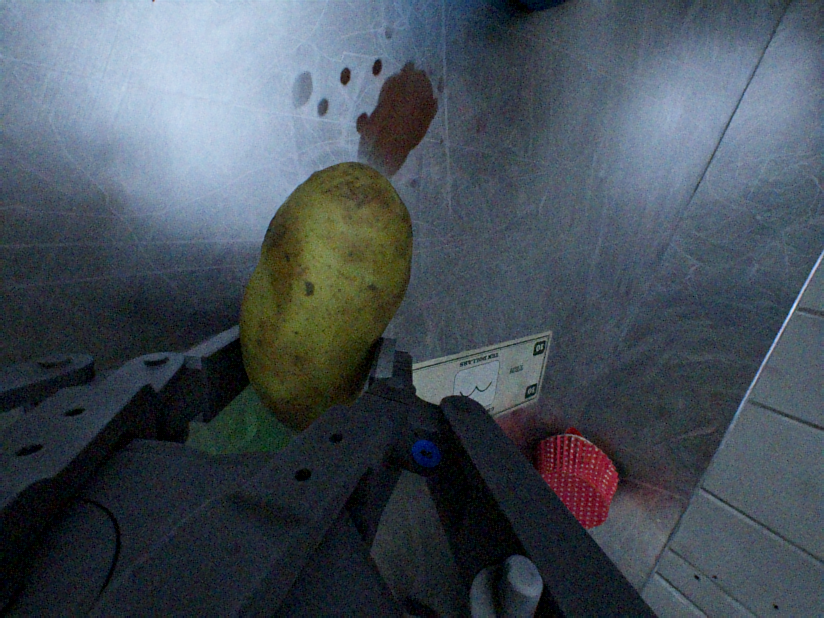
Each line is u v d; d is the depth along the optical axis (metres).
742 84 0.296
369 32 0.118
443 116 0.144
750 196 0.276
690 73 0.243
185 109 0.097
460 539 0.062
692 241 0.300
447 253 0.169
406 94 0.131
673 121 0.251
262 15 0.100
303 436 0.052
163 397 0.069
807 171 0.253
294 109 0.112
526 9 0.150
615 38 0.188
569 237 0.223
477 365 0.209
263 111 0.108
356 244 0.090
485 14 0.140
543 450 0.274
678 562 0.257
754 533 0.231
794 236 0.248
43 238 0.090
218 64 0.098
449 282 0.176
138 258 0.102
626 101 0.211
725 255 0.278
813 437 0.223
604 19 0.179
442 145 0.148
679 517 0.253
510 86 0.158
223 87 0.100
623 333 0.321
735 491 0.244
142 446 0.054
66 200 0.090
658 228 0.292
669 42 0.217
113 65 0.087
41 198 0.087
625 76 0.203
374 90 0.125
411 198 0.148
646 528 0.266
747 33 0.272
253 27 0.100
